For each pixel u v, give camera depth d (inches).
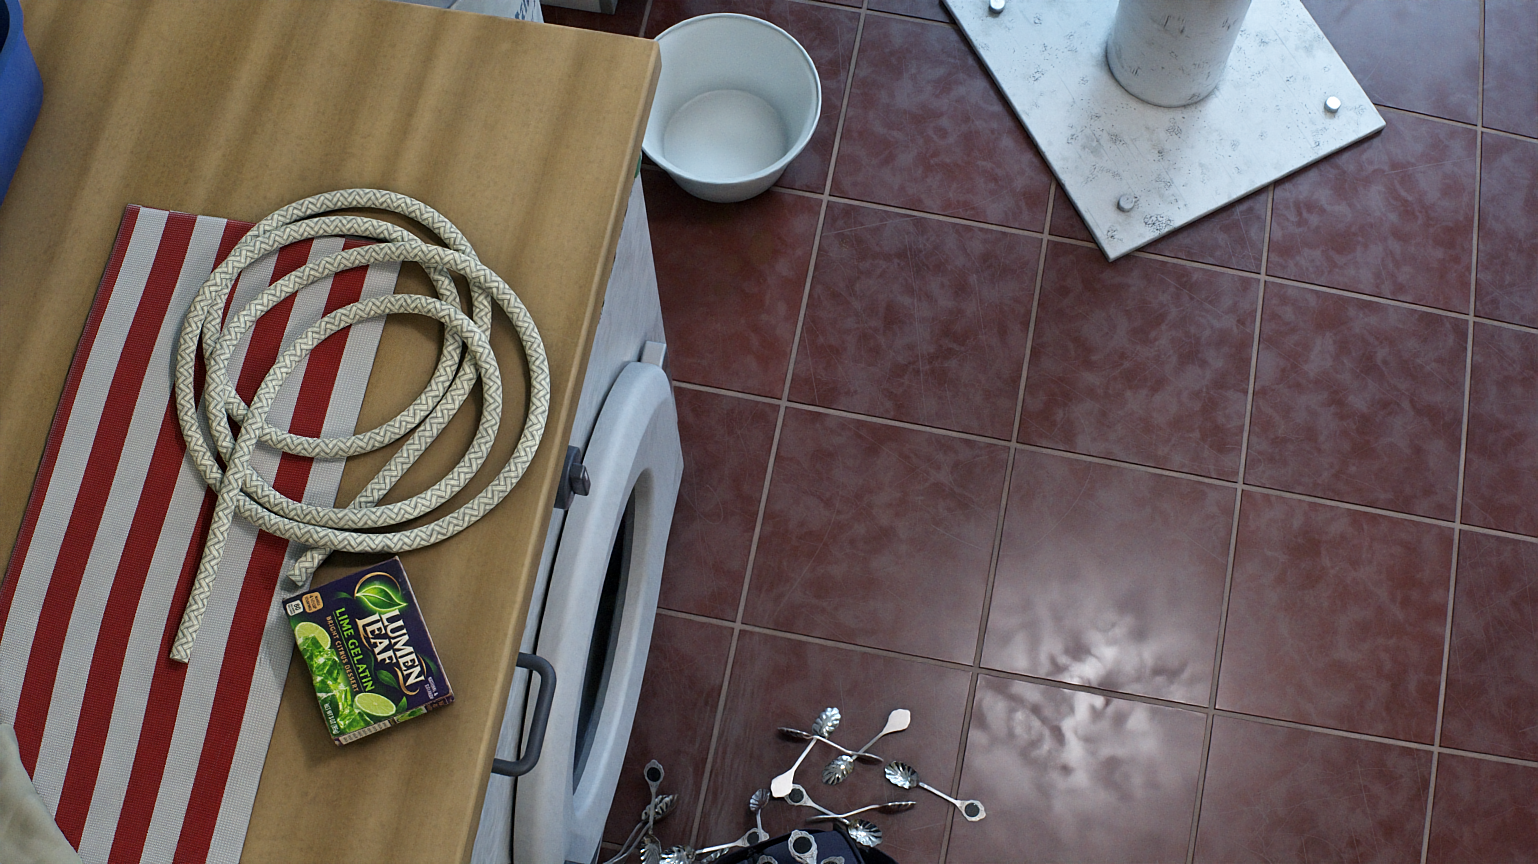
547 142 46.71
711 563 79.58
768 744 76.95
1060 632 78.36
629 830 75.82
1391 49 87.70
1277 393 81.81
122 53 47.86
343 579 41.76
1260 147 85.37
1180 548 79.51
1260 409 81.57
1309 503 80.08
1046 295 83.51
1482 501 79.98
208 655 42.31
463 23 47.93
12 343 45.11
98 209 46.32
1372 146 85.90
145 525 43.38
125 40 47.99
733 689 77.75
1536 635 77.87
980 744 76.81
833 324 83.16
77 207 46.35
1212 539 79.62
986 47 87.25
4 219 46.28
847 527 80.03
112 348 44.87
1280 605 78.58
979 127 86.38
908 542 79.78
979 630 78.49
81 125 47.15
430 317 45.17
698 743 77.00
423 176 46.45
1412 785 75.83
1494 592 78.56
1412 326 82.81
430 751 41.63
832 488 80.62
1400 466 80.58
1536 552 79.13
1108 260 83.91
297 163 46.64
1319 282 83.58
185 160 46.73
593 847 61.75
